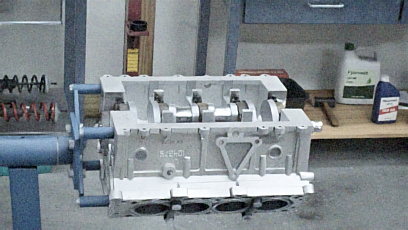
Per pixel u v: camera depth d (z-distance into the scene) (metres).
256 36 4.912
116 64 4.825
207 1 4.675
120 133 2.242
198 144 2.339
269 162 2.394
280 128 2.332
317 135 4.446
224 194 2.352
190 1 4.777
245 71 4.805
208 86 2.628
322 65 5.043
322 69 5.052
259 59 4.963
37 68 4.755
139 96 2.590
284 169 2.402
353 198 4.286
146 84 2.571
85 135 2.272
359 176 4.495
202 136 2.321
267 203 2.494
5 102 4.452
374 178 4.486
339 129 4.524
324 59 5.033
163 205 2.424
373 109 4.611
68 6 4.533
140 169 2.334
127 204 2.339
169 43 4.837
